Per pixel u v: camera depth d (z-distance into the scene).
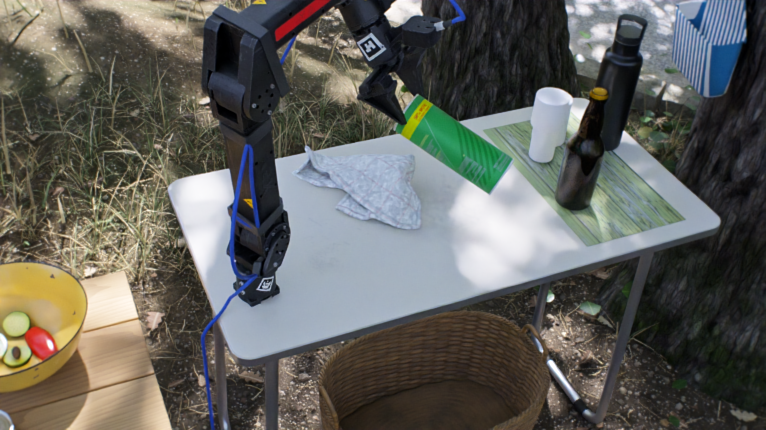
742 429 2.030
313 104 2.744
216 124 2.472
